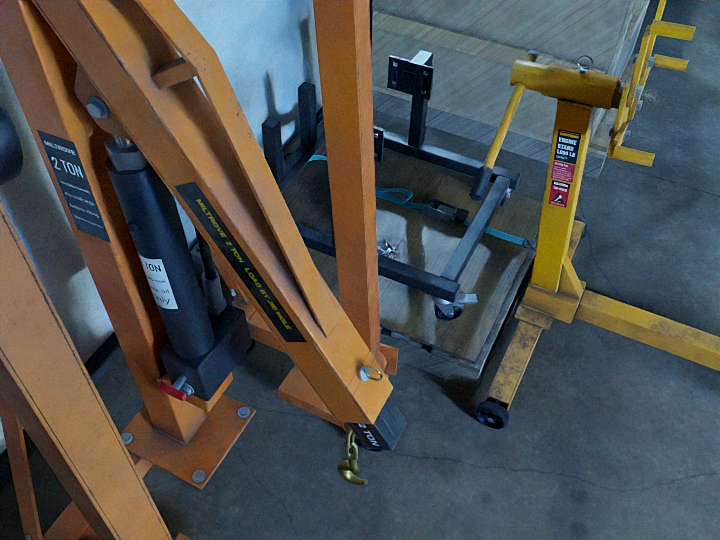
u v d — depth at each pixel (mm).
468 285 2068
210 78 856
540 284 2003
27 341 694
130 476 928
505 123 1587
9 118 444
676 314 2182
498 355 2069
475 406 1954
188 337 1287
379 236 2195
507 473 1824
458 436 1892
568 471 1830
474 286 2066
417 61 2012
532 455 1859
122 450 891
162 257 1142
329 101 1233
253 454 1847
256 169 935
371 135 1325
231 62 2043
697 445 1886
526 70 1600
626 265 2314
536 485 1803
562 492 1792
